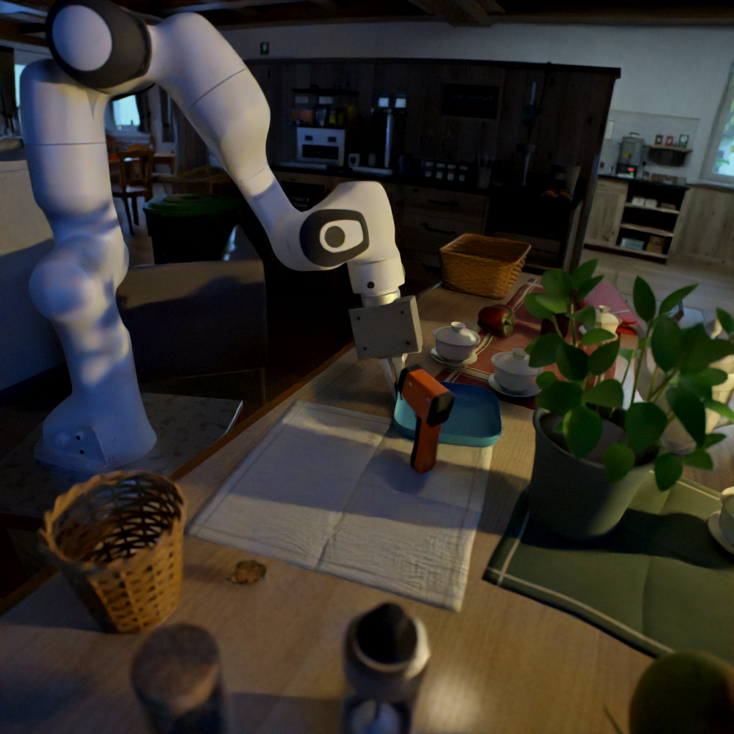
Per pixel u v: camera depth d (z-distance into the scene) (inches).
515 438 32.07
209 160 160.13
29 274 80.65
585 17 200.09
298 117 126.25
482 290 57.27
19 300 80.14
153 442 35.38
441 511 25.62
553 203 102.53
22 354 82.95
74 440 32.31
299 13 255.70
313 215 28.47
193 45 23.21
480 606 20.40
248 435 30.63
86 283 25.61
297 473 27.69
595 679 17.44
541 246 111.29
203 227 107.47
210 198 112.57
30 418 79.91
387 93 124.29
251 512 24.67
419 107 129.91
